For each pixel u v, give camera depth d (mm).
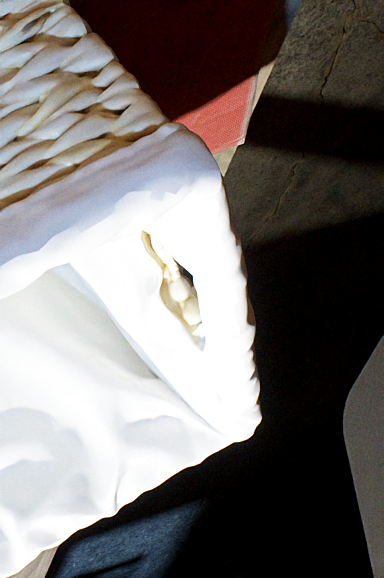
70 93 496
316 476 4587
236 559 4458
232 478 4212
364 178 3085
